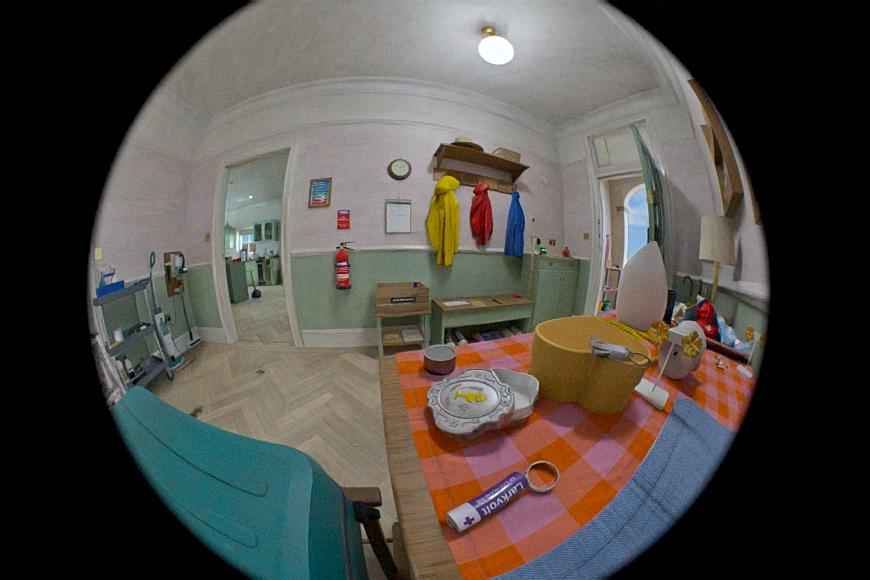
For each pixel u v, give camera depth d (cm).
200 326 123.3
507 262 204.5
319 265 157.5
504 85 117.1
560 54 47.9
